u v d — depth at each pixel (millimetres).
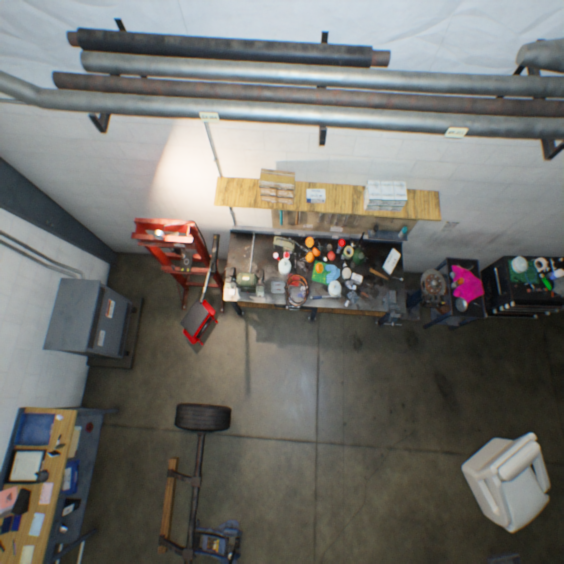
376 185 2666
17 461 3116
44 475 3013
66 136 2567
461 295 3693
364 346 4343
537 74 1794
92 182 3126
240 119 1666
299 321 4439
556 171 2531
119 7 1805
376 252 3747
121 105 1651
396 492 3862
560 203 2900
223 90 1686
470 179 2680
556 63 1655
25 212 3098
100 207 3560
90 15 1862
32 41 2054
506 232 3417
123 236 4213
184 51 1761
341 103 1691
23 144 2701
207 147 2564
